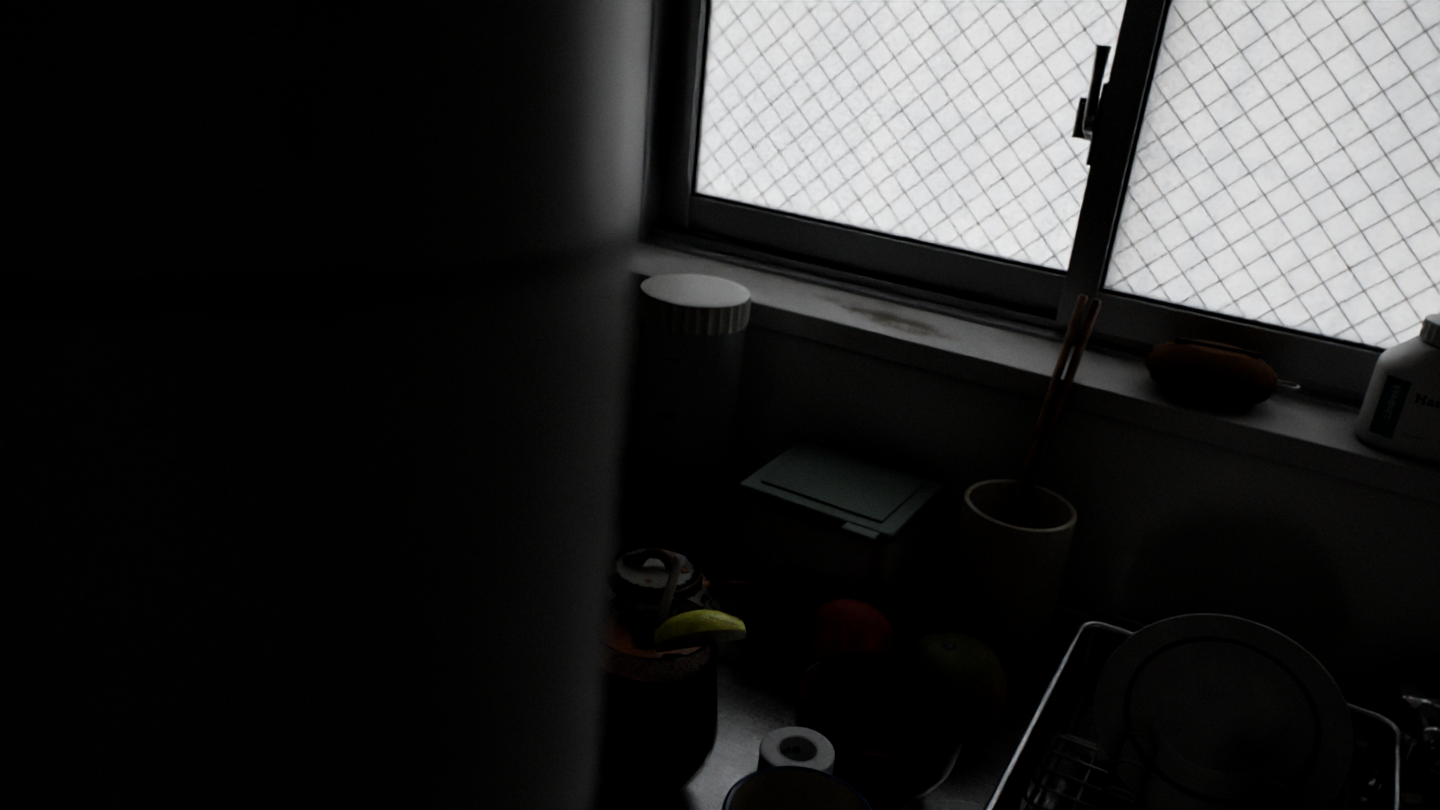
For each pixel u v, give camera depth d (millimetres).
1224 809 742
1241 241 900
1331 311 885
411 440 87
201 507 78
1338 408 890
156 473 76
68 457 73
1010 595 845
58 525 74
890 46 1009
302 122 75
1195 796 750
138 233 71
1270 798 728
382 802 94
